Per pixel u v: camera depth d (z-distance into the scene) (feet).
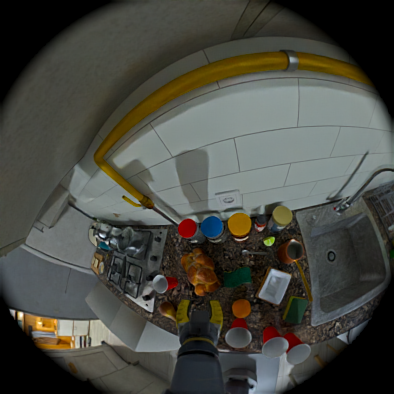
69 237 2.103
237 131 0.564
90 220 3.015
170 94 0.332
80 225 2.596
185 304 0.452
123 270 1.281
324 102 0.190
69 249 1.982
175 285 1.262
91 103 0.202
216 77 0.261
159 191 1.201
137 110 0.387
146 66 0.200
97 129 0.499
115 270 1.786
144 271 1.653
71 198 1.908
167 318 0.996
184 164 0.849
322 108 0.227
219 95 0.401
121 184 0.926
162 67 0.263
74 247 2.176
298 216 1.104
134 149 0.744
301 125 0.388
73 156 0.472
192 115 0.519
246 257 1.196
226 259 1.299
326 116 0.246
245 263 1.155
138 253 1.975
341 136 0.264
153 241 2.007
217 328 0.248
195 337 0.191
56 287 1.510
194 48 0.176
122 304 1.874
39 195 0.248
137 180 1.071
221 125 0.550
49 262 1.732
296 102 0.293
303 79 0.166
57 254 1.528
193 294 1.153
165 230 2.049
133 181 1.090
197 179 0.980
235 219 1.146
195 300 1.087
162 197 1.301
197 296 1.117
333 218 0.749
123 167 0.917
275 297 0.677
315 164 0.565
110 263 2.081
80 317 1.656
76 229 2.418
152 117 0.534
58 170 0.364
